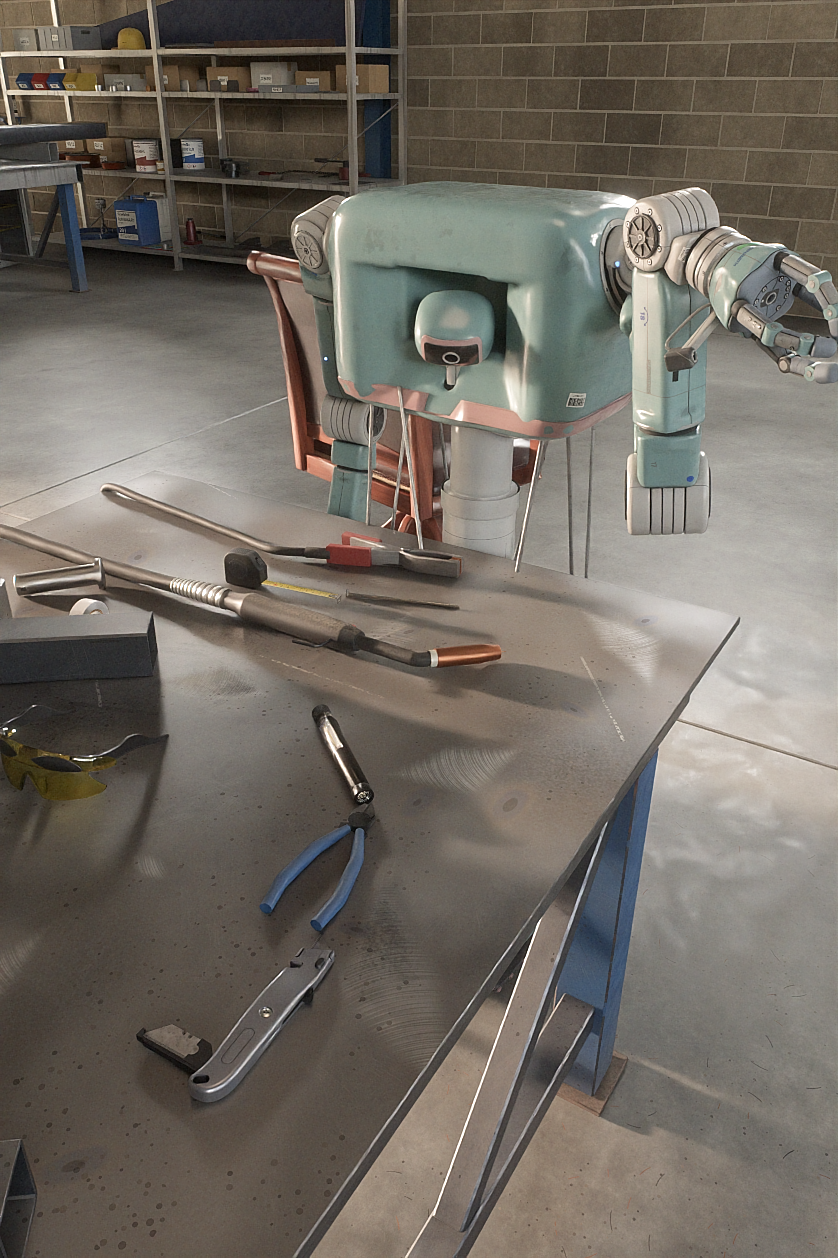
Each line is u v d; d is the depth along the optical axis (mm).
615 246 1235
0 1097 707
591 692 1175
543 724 1117
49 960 816
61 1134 682
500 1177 1234
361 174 7436
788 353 893
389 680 1197
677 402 1014
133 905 871
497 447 1512
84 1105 701
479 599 1384
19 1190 638
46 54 8031
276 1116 694
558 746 1080
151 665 1196
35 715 1078
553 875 905
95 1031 756
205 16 7804
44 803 993
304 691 1175
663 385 1004
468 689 1180
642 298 986
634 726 1114
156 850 933
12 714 1131
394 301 1432
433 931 845
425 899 878
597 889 1360
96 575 1382
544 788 1016
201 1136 681
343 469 1778
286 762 1053
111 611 1350
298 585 1421
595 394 1345
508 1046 1209
